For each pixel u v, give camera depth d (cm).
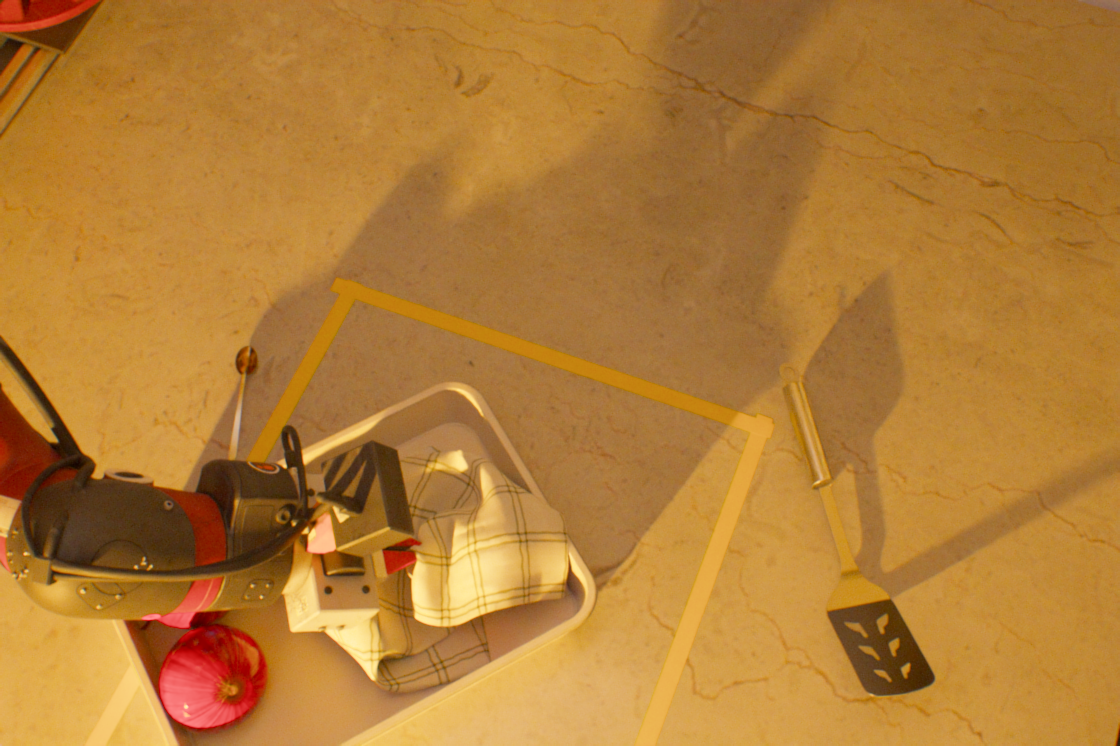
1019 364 129.7
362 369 128.3
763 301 132.4
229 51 145.4
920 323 131.6
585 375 128.3
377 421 120.2
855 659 113.4
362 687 114.4
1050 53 147.2
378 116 141.8
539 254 134.4
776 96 143.9
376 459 98.4
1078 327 131.6
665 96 143.7
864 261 134.7
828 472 122.0
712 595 118.7
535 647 111.1
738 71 145.4
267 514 100.2
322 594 103.5
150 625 116.6
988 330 131.3
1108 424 126.9
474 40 146.7
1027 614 118.4
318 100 142.7
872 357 129.8
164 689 107.7
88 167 138.3
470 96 143.2
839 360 129.6
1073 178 139.7
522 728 113.2
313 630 106.6
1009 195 138.6
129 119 141.1
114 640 116.0
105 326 129.9
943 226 136.7
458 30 147.3
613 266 133.9
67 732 112.4
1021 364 129.7
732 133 141.6
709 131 141.7
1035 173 139.9
